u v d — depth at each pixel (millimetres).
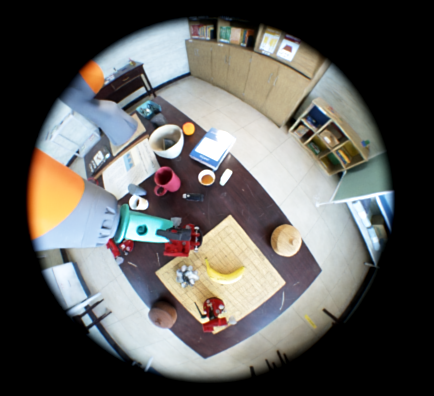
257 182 449
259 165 1254
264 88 1038
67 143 1166
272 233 392
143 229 166
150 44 871
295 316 843
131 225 142
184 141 504
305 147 1244
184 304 343
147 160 485
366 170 629
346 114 655
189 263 379
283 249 328
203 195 443
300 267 367
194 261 381
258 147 1306
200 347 300
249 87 1184
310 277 351
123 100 1441
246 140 1332
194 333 321
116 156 514
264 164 1255
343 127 671
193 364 726
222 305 316
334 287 868
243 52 786
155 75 1412
